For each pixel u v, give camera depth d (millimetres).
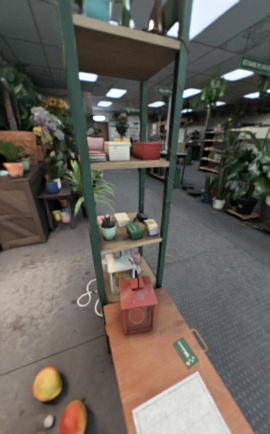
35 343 1049
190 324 1169
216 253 1904
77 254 1849
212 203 3402
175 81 493
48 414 782
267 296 1391
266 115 6679
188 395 505
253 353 1017
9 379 892
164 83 4996
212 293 1408
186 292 1412
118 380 536
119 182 4827
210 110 6048
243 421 462
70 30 361
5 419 766
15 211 1775
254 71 2751
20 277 1534
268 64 2790
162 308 765
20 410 792
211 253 1901
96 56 502
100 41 423
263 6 2050
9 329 1122
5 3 2086
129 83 5063
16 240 1904
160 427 448
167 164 595
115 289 877
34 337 1080
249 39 2728
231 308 1286
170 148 572
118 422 764
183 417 465
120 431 741
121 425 756
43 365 949
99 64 557
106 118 10469
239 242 2125
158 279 866
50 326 1144
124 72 621
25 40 2888
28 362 960
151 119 10655
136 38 411
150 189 4228
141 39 415
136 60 523
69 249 1928
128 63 545
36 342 1054
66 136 4498
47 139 1679
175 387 521
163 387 522
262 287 1475
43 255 1823
